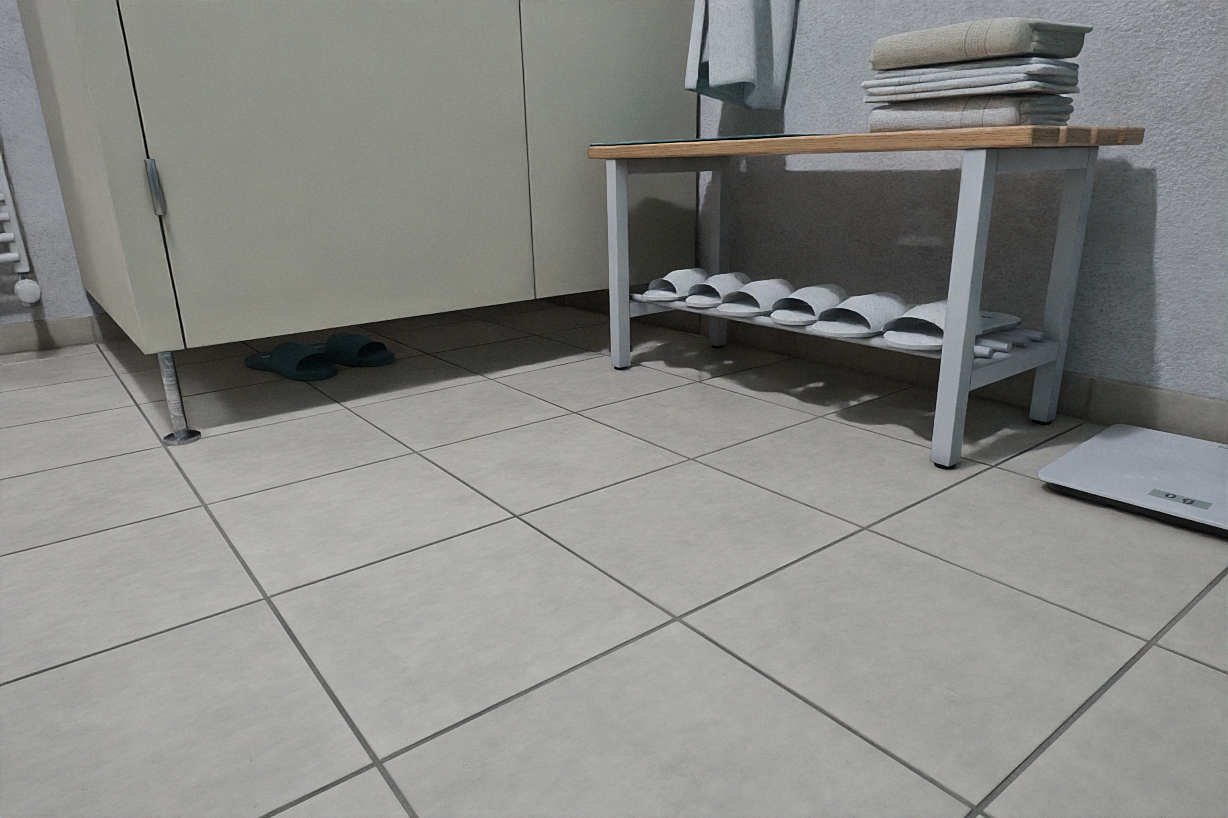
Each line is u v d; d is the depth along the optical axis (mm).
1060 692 636
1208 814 516
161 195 1173
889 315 1208
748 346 1823
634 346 1857
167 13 1134
